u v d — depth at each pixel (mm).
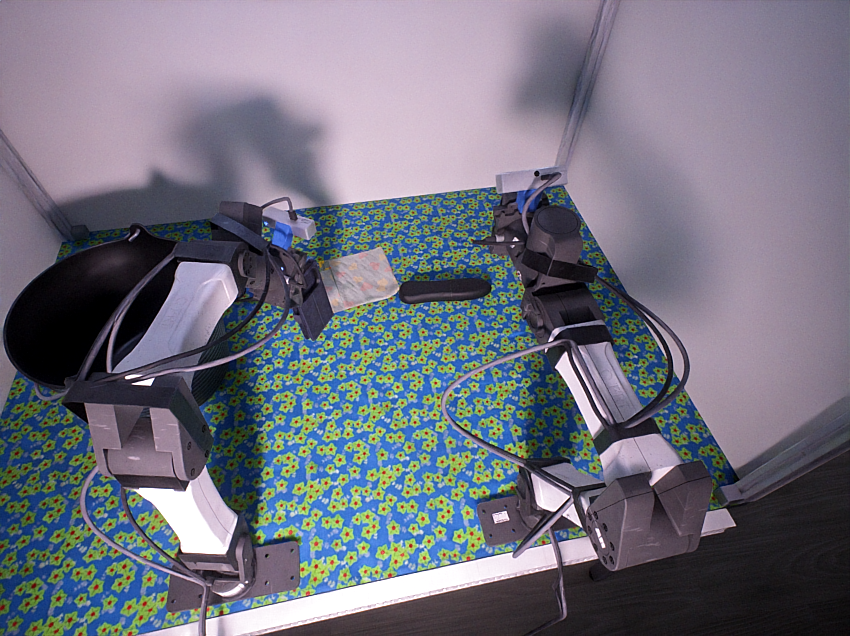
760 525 1634
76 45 949
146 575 796
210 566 692
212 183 1232
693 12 856
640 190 1069
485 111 1222
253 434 944
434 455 923
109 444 499
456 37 1069
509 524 841
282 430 950
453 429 956
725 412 914
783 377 779
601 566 1436
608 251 1232
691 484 463
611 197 1184
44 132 1062
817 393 726
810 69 670
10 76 970
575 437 950
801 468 739
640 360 1060
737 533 1618
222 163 1195
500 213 679
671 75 928
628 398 519
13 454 915
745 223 808
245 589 769
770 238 766
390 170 1303
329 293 1159
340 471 902
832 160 657
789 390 772
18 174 1100
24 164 1099
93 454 916
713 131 847
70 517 849
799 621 1473
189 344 547
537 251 606
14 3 883
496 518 846
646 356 1067
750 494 844
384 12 1003
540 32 1097
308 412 973
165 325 544
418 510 862
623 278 1183
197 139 1136
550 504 705
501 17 1055
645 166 1041
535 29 1089
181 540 644
